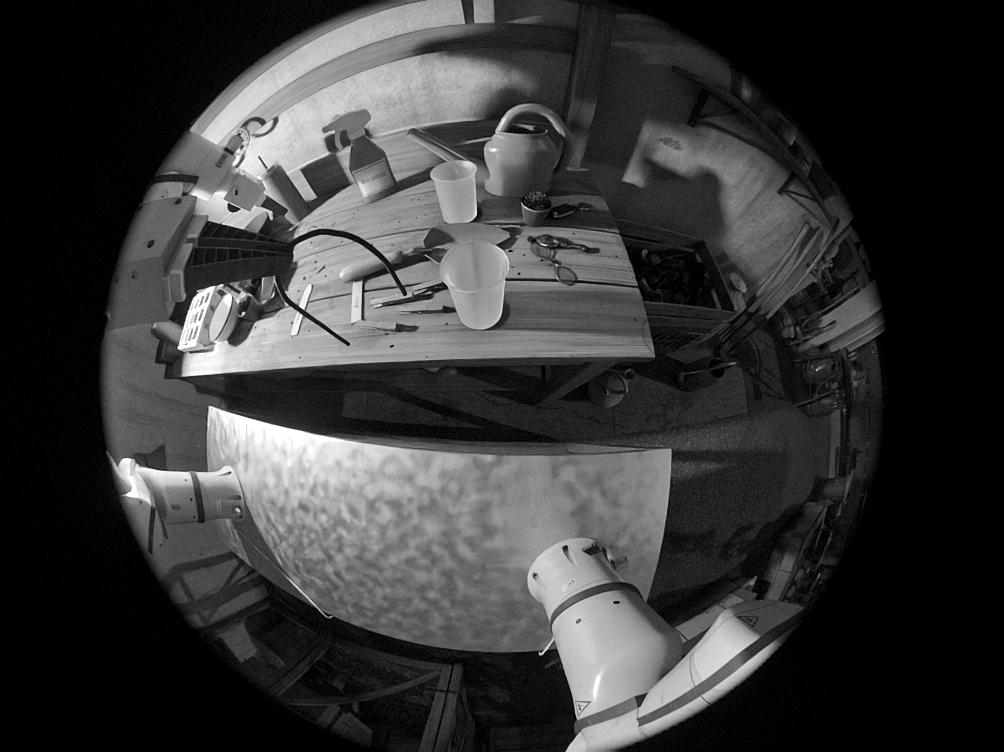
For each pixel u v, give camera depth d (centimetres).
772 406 113.0
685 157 36.2
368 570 32.9
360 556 33.6
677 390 118.3
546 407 117.5
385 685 62.6
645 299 67.5
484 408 117.7
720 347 119.8
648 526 34.5
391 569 33.2
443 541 34.9
